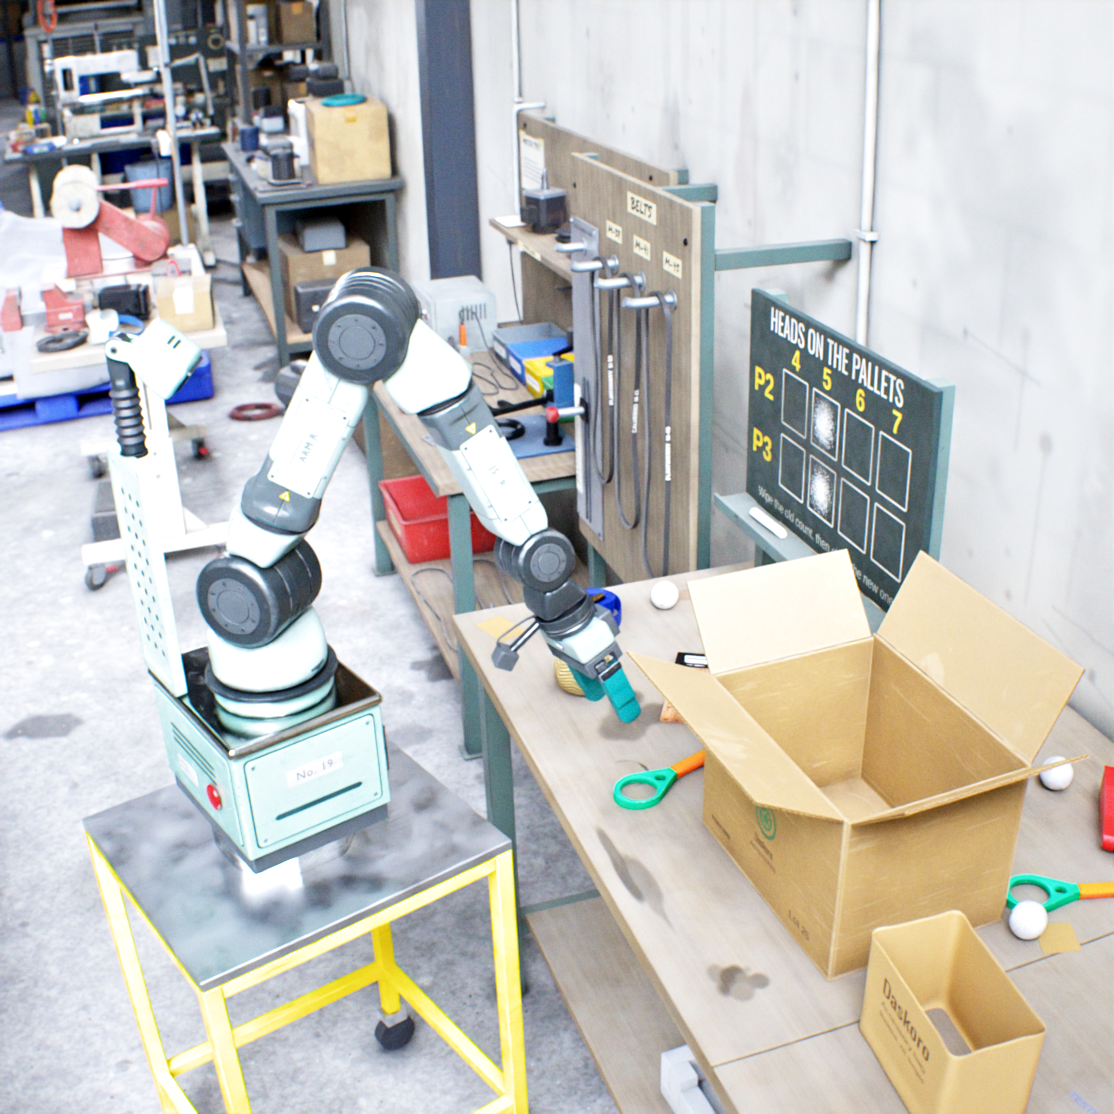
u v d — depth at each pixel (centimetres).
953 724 148.6
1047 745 176.2
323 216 588.9
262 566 152.8
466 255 452.2
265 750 156.2
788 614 160.0
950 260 196.8
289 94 680.5
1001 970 121.0
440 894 171.3
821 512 190.7
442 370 140.1
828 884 134.8
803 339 187.1
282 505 149.1
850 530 183.4
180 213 460.6
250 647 156.9
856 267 223.5
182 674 162.7
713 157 268.9
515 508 148.7
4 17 1682.9
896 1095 123.7
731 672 156.1
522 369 334.4
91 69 715.8
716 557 302.9
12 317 370.8
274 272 547.3
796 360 190.2
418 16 423.2
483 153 431.0
